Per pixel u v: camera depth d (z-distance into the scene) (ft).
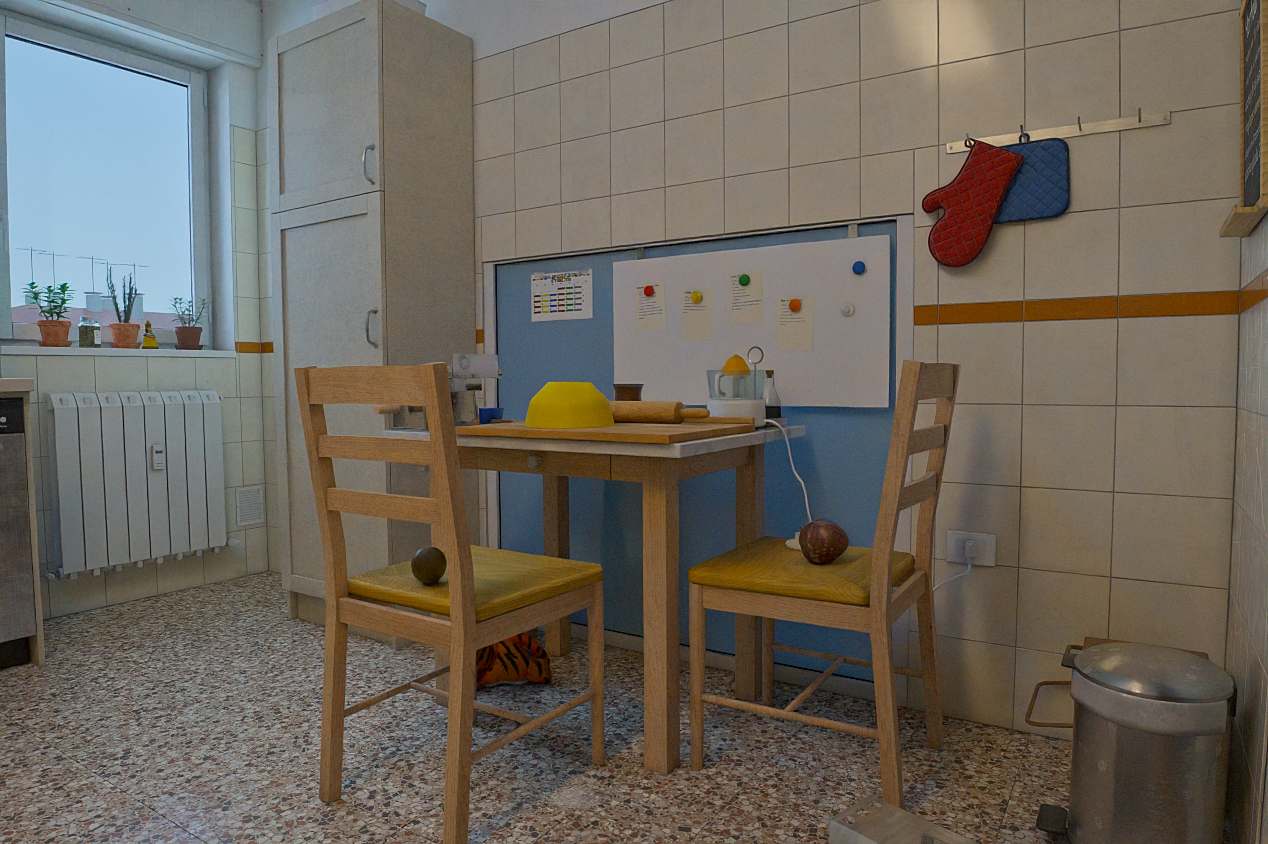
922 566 6.028
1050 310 6.047
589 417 6.025
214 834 4.918
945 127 6.389
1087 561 5.993
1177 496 5.652
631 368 8.159
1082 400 5.958
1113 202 5.772
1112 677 4.317
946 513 6.551
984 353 6.326
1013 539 6.277
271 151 9.082
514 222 8.929
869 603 5.101
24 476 7.663
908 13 6.493
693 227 7.699
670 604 5.679
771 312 7.291
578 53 8.333
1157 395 5.688
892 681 5.032
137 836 4.874
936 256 6.362
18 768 5.711
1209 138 5.423
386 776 5.696
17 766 5.741
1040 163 5.982
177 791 5.440
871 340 6.804
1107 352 5.850
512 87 8.847
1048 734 6.197
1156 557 5.740
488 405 9.318
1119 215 5.763
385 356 8.216
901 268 6.668
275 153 9.041
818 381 7.082
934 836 3.499
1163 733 4.088
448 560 4.694
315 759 5.947
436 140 8.715
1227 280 5.416
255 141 11.575
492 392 9.272
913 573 6.091
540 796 5.422
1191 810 4.116
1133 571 5.826
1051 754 5.906
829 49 6.874
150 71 10.739
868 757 5.934
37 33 9.553
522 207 8.854
